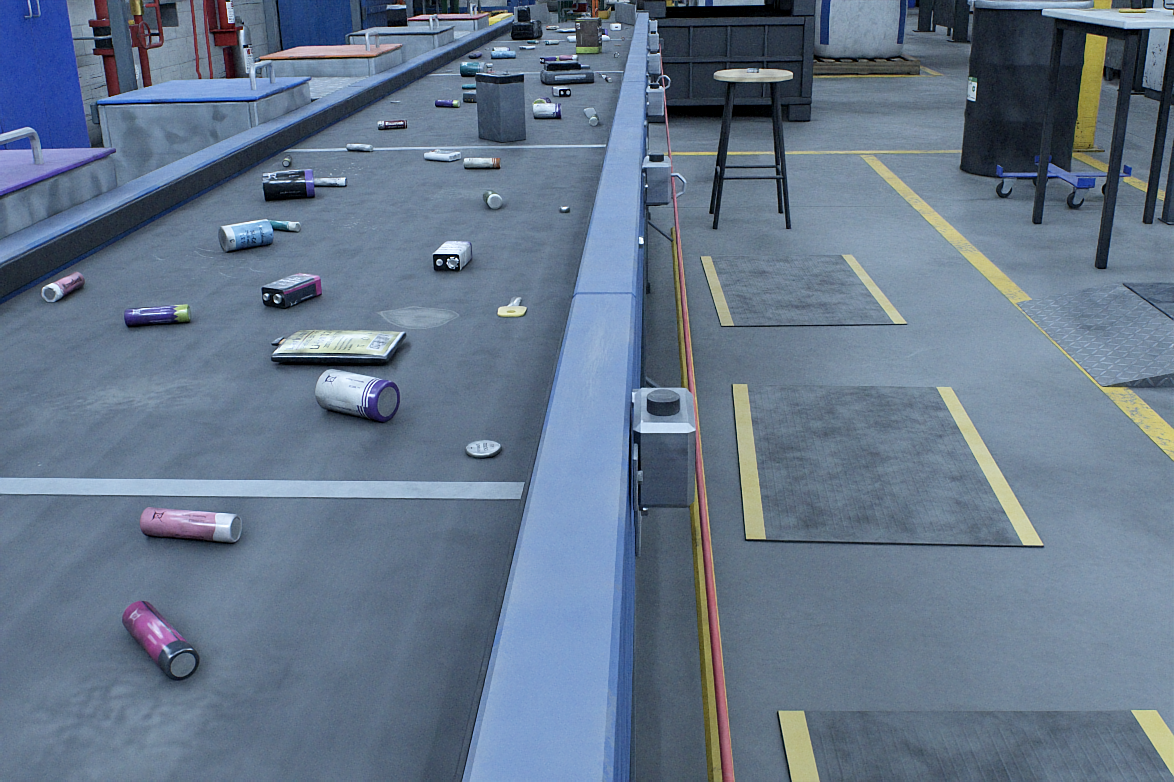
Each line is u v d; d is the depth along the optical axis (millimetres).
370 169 1552
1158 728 1718
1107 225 4158
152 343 856
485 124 1770
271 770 399
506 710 372
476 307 925
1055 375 3176
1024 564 2204
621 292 832
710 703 1529
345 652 467
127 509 594
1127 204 5279
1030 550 2255
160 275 1045
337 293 974
